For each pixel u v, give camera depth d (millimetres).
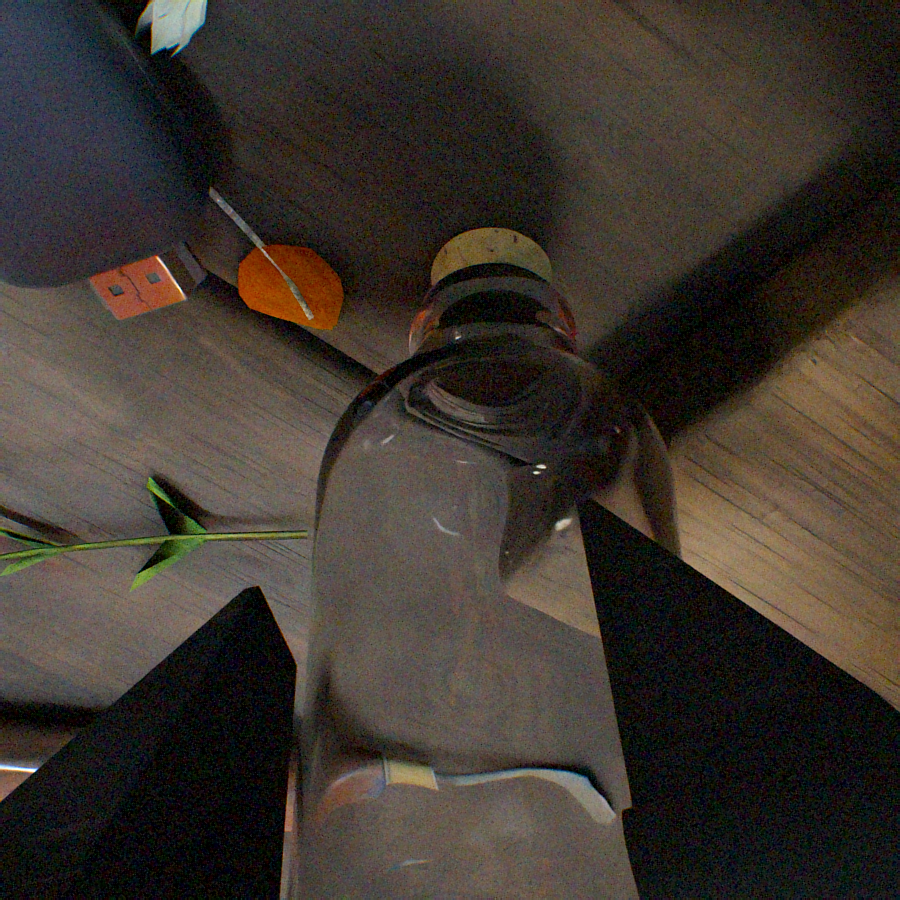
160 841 154
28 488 272
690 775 127
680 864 108
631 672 143
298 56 220
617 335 251
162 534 279
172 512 272
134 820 150
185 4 211
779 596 260
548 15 216
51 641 297
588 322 249
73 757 160
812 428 237
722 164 231
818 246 235
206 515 276
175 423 263
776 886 106
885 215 227
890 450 239
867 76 221
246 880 167
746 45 218
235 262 242
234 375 256
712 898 106
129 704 166
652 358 254
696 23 216
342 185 233
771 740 127
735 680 136
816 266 233
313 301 244
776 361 231
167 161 214
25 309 248
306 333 257
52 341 252
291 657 187
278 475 270
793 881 105
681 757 129
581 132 227
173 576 286
